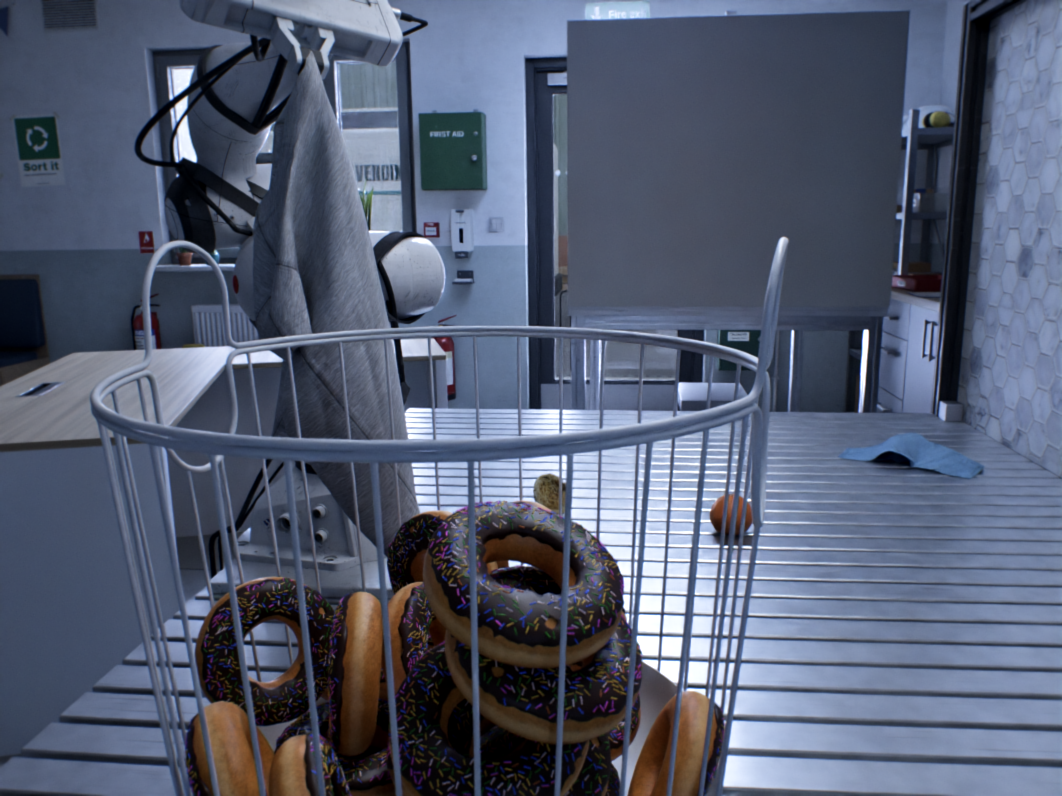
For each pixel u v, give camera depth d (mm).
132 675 779
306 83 735
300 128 735
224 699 574
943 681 756
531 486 1342
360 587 937
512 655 386
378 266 966
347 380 754
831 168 2740
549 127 4928
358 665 514
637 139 2786
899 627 859
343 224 742
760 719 708
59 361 2924
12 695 1905
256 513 1023
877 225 2761
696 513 398
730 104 2733
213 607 593
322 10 766
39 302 5281
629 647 437
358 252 751
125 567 1905
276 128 754
